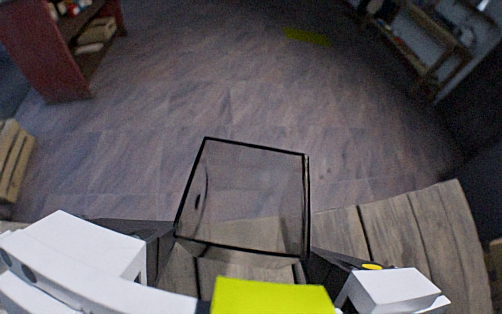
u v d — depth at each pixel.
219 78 1.487
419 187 1.325
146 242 0.064
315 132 1.380
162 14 1.950
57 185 0.874
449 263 0.267
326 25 2.470
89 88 1.144
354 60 2.066
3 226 0.168
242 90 1.459
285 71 1.671
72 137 1.036
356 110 1.596
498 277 0.253
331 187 1.189
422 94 2.112
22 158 0.829
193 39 1.723
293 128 1.361
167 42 1.650
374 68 2.090
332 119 1.478
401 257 0.264
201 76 1.469
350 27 2.675
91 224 0.058
